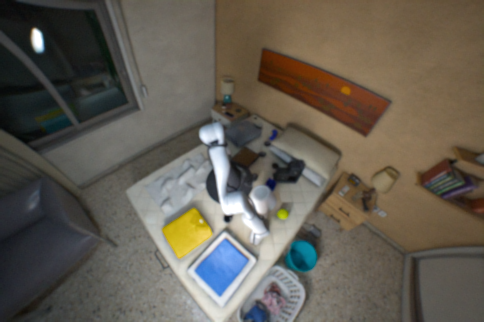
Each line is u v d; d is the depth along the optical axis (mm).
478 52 758
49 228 1100
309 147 1569
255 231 887
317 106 1639
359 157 1583
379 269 1509
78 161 1684
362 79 1233
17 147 1137
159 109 2195
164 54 1808
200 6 1744
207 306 871
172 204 1313
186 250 1005
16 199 1039
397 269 1506
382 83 1135
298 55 1528
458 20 752
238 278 915
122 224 1660
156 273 1388
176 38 1793
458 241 1201
